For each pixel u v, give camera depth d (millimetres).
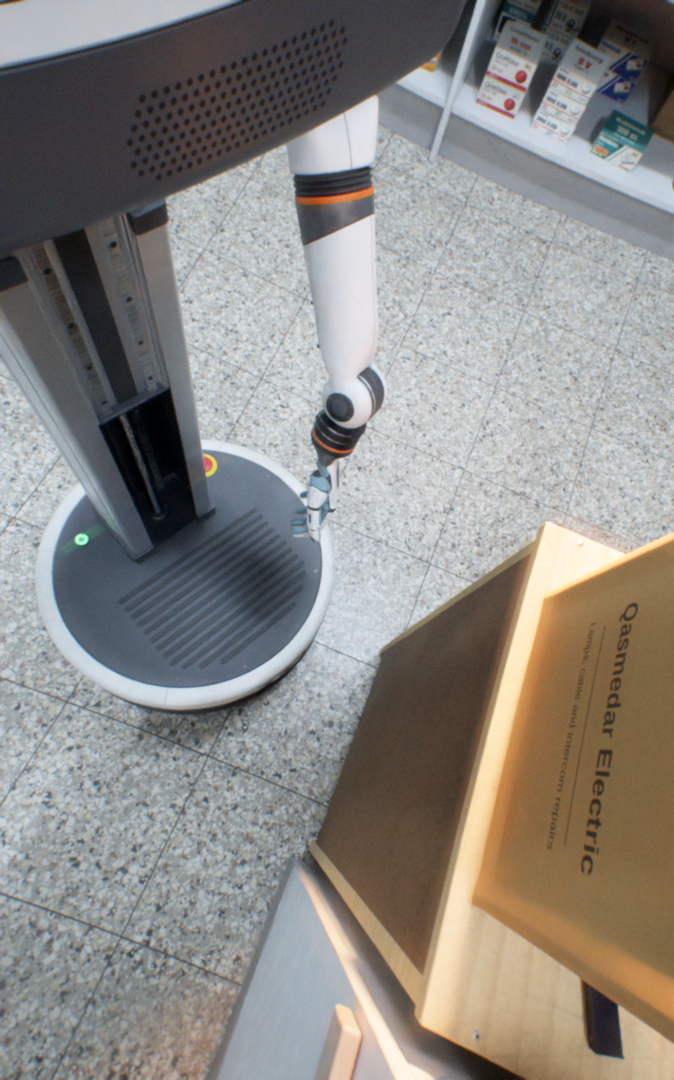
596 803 373
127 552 1034
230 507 1114
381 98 1865
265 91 232
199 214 1675
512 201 1931
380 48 261
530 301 1805
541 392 1693
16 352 518
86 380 611
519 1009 451
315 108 258
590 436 1669
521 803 459
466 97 1800
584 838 371
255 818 1174
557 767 430
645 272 1929
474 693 618
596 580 488
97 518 1051
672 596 386
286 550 1104
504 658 550
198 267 1614
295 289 1654
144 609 1018
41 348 522
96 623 997
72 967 1056
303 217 563
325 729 1254
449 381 1647
